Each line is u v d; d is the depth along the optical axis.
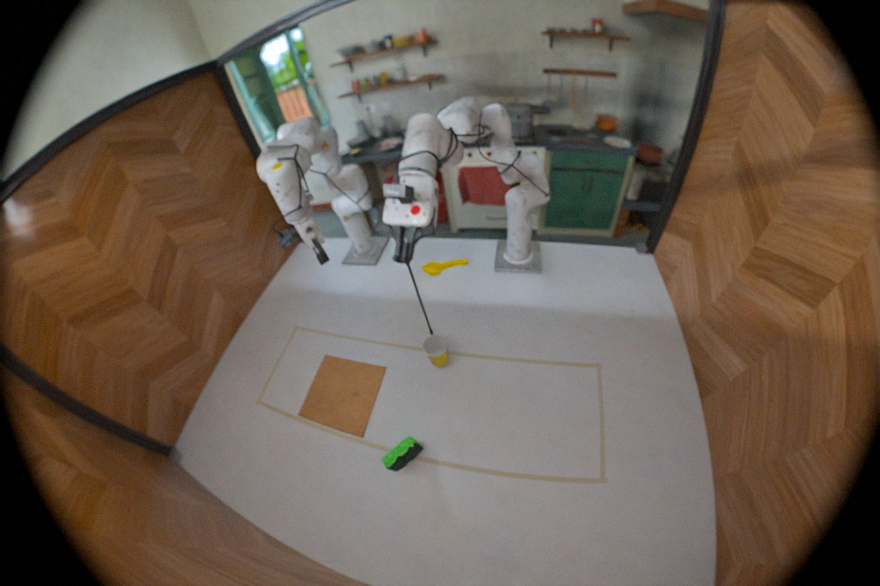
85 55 0.659
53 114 0.600
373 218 2.683
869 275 0.128
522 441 0.655
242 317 1.099
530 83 1.927
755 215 0.429
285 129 0.709
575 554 0.430
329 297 1.132
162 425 0.659
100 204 0.457
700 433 0.536
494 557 0.463
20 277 0.214
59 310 0.341
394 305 1.050
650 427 0.596
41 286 0.283
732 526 0.303
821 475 0.143
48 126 0.592
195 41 1.648
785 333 0.327
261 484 0.619
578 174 1.898
